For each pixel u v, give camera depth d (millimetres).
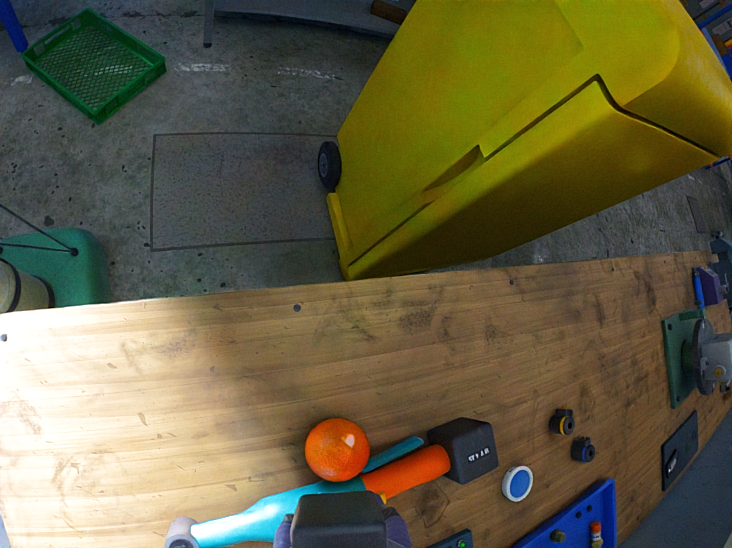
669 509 664
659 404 767
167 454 358
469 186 697
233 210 1336
